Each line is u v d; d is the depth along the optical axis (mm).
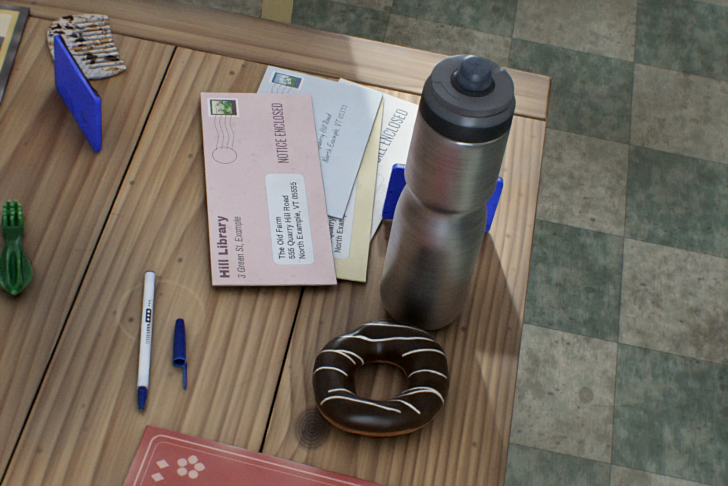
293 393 1181
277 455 1139
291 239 1281
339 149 1368
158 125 1371
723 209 2492
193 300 1234
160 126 1370
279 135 1368
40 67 1405
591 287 2333
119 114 1375
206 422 1152
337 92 1422
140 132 1363
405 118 1416
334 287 1263
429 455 1157
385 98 1432
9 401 1143
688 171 2546
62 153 1331
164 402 1160
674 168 2546
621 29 2793
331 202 1321
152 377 1175
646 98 2665
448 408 1190
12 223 1247
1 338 1183
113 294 1228
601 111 2625
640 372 2227
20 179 1303
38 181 1304
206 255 1269
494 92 1072
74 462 1113
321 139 1375
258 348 1208
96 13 1469
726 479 2112
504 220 1342
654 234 2431
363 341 1189
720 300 2348
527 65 2687
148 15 1476
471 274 1203
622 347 2256
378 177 1357
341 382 1152
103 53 1423
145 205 1300
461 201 1117
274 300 1245
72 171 1318
